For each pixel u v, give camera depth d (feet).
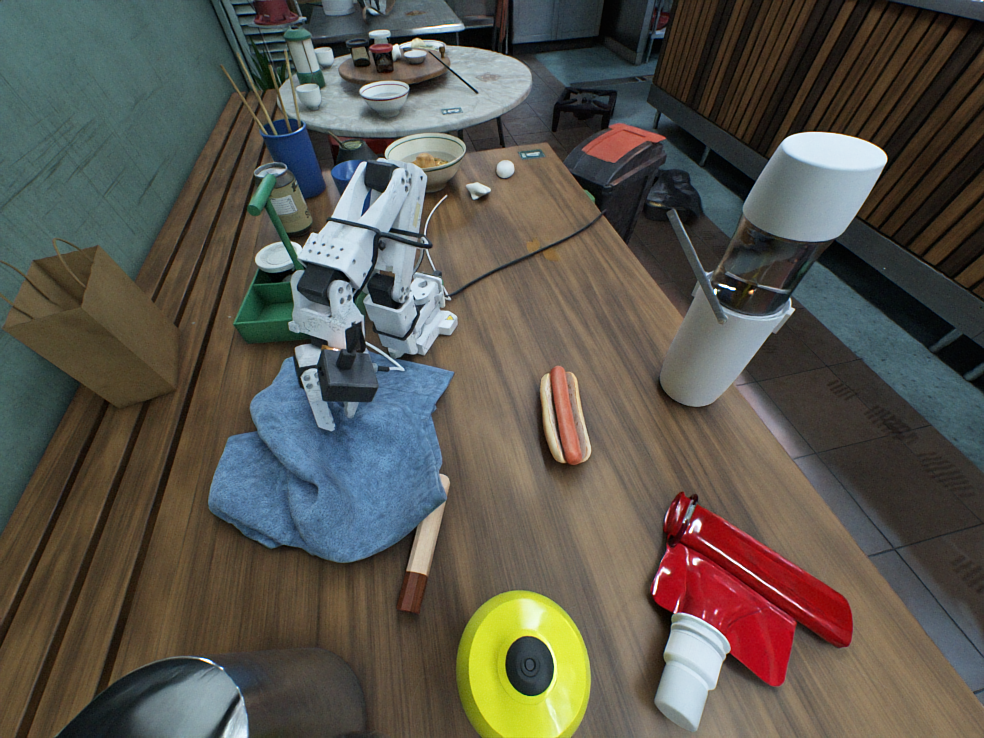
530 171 2.888
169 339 3.144
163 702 0.790
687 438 1.507
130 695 0.698
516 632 0.595
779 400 4.494
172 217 4.522
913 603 3.238
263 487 1.359
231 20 7.950
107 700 0.657
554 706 0.549
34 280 2.543
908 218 4.684
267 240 2.423
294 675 0.807
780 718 1.007
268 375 1.757
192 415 2.816
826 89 5.263
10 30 3.051
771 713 1.014
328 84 4.253
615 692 1.048
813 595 1.116
